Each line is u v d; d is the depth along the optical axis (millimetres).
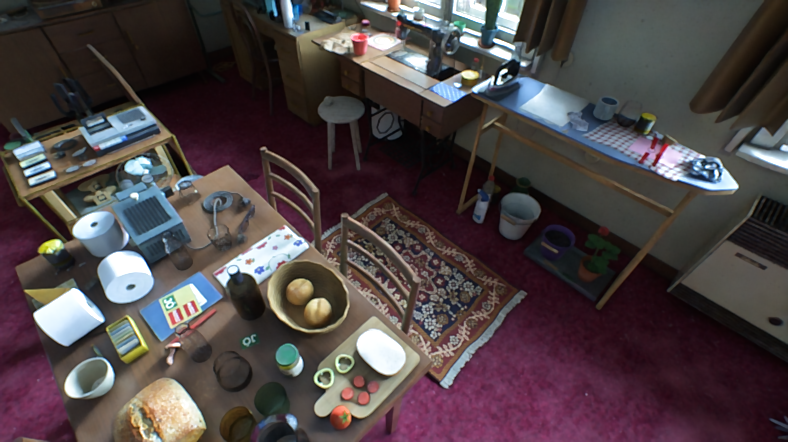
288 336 1115
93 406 978
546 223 2459
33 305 1174
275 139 3049
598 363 1837
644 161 1529
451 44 2043
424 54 2379
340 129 3149
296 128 3155
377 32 2612
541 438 1615
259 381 1026
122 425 867
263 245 1337
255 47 3160
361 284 2126
